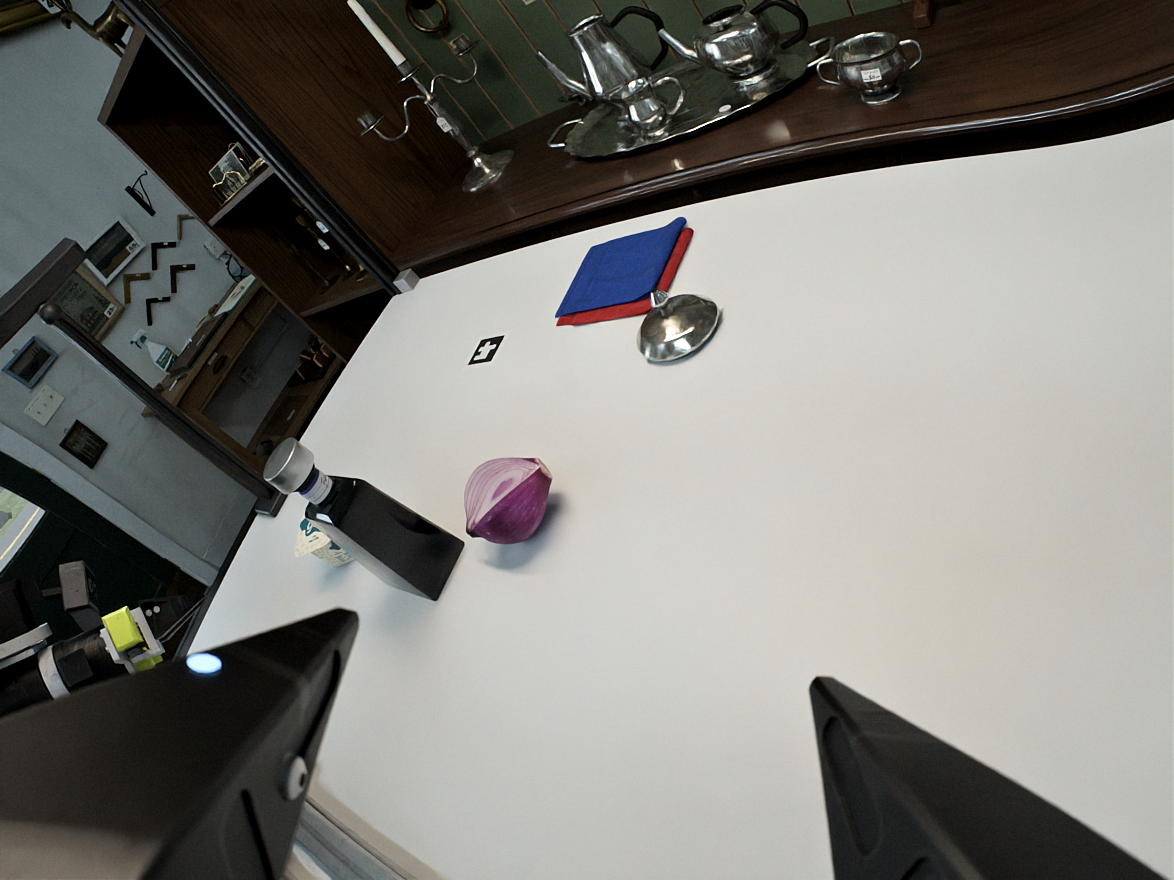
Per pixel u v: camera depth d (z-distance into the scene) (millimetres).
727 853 295
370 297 1804
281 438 2809
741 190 806
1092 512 291
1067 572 283
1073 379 341
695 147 828
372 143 1232
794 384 475
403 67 1050
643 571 447
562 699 416
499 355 731
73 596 413
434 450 684
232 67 953
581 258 769
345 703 521
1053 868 51
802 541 394
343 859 383
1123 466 292
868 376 441
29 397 2160
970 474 353
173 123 1273
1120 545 271
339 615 93
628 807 343
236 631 696
